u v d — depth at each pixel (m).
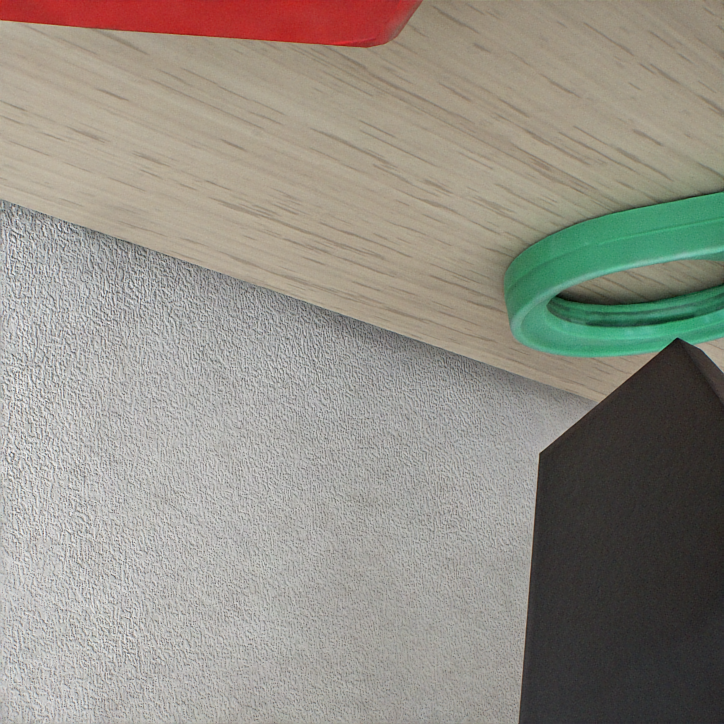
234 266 0.358
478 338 0.415
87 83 0.276
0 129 0.289
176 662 0.372
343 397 0.439
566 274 0.348
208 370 0.401
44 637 0.344
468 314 0.398
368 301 0.385
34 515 0.349
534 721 0.076
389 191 0.327
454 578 0.460
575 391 0.465
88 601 0.355
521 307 0.362
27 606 0.342
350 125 0.298
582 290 0.388
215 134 0.297
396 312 0.393
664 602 0.071
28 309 0.360
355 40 0.192
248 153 0.306
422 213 0.338
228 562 0.392
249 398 0.410
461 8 0.261
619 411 0.079
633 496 0.075
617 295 0.392
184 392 0.392
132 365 0.381
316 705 0.405
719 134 0.311
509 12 0.263
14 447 0.349
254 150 0.305
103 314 0.377
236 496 0.399
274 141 0.302
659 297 0.396
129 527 0.369
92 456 0.365
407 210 0.336
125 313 0.383
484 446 0.485
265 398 0.415
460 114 0.297
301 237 0.346
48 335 0.363
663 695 0.069
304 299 0.380
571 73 0.284
